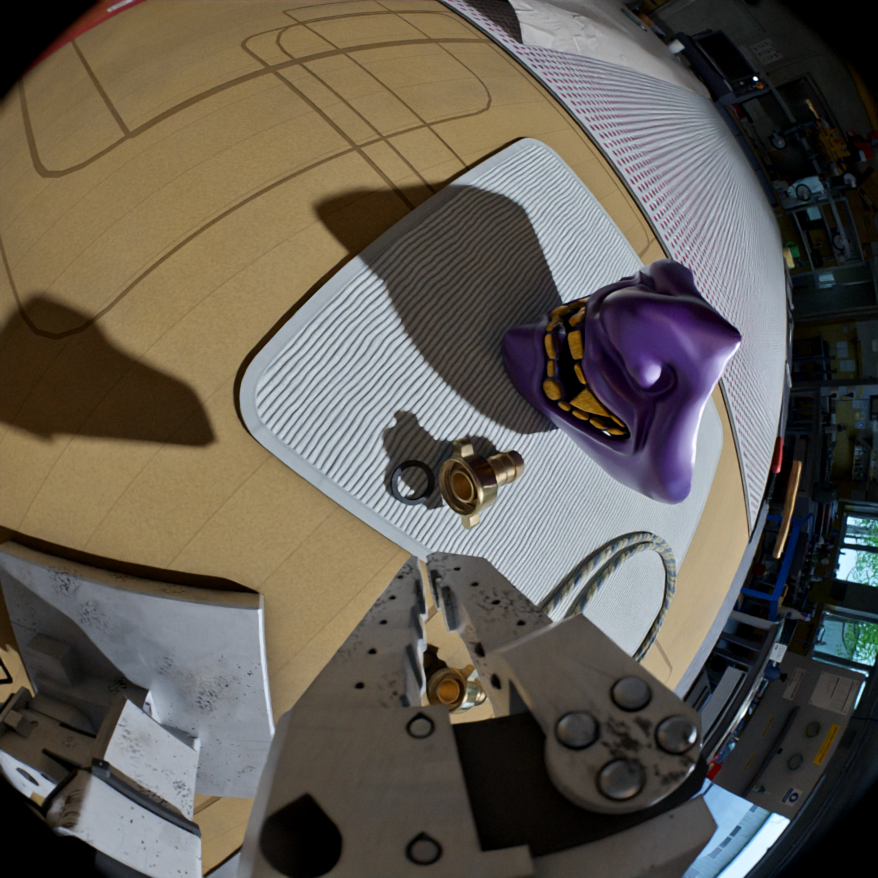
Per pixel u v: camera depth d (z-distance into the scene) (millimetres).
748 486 430
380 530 171
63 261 90
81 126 69
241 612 128
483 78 200
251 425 144
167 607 112
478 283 193
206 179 125
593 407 160
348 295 161
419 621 81
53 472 97
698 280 335
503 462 179
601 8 384
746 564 522
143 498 122
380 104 164
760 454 466
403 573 95
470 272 191
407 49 168
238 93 121
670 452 135
